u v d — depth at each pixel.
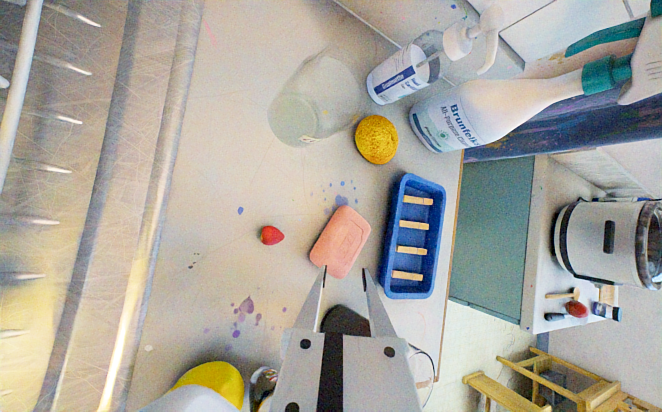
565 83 0.279
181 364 0.258
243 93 0.285
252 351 0.296
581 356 2.626
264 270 0.302
